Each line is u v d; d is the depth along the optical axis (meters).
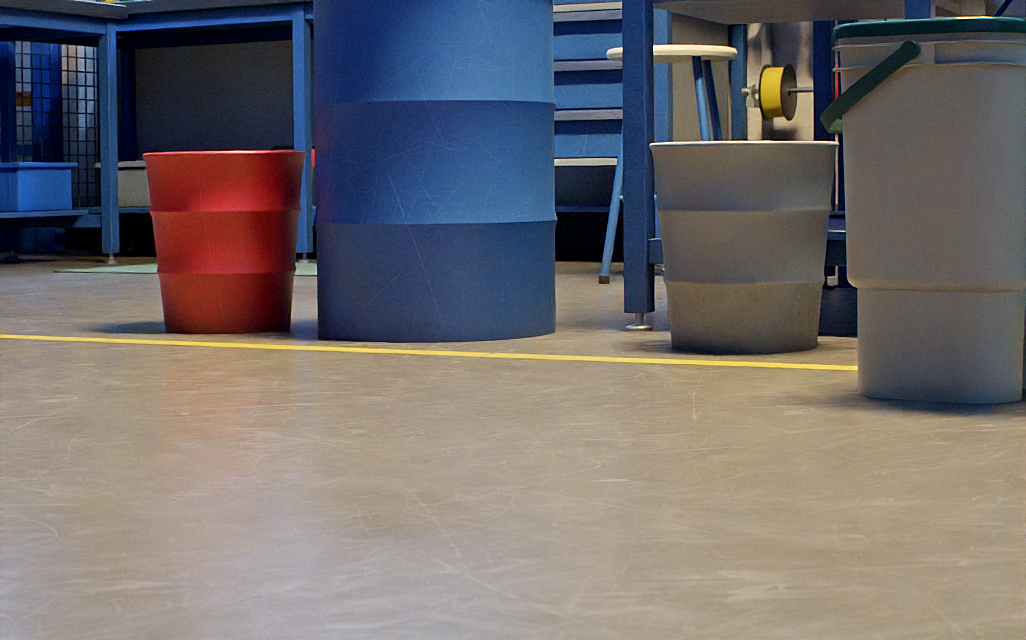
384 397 2.087
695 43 5.241
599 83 5.010
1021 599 1.059
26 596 1.089
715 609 1.050
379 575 1.150
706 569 1.158
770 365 2.391
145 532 1.292
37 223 5.707
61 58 6.454
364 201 2.786
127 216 6.508
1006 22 1.909
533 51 2.824
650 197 2.926
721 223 2.534
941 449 1.648
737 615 1.035
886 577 1.126
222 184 2.922
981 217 1.940
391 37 2.746
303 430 1.818
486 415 1.922
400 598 1.086
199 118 6.461
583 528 1.299
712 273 2.552
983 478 1.487
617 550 1.221
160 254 2.998
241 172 2.926
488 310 2.792
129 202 6.028
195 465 1.597
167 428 1.837
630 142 2.911
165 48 6.502
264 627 1.015
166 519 1.342
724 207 2.527
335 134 2.819
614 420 1.873
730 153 2.512
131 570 1.165
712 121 4.366
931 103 1.954
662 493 1.439
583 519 1.334
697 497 1.419
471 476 1.530
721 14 3.129
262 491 1.463
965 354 1.971
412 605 1.068
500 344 2.734
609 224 4.235
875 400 2.013
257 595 1.095
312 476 1.536
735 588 1.103
